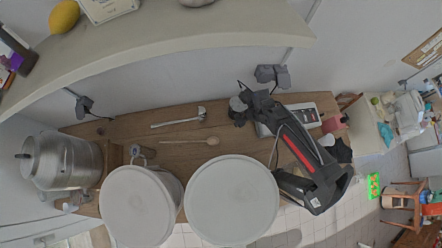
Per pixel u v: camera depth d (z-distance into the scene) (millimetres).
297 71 554
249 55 443
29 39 140
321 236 1185
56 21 114
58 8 104
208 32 128
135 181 348
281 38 138
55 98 398
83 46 133
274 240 1216
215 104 717
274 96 737
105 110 627
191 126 681
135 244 288
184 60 427
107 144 514
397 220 1049
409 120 599
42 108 417
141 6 155
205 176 358
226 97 734
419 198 549
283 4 158
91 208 531
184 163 627
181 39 128
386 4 153
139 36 129
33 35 140
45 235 346
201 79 548
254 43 146
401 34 225
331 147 639
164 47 134
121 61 136
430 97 941
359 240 1081
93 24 151
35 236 277
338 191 216
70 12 124
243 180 355
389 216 1115
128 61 139
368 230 1110
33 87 116
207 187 349
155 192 341
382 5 164
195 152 643
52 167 244
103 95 501
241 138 665
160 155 636
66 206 467
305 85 689
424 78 525
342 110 1024
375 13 201
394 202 1008
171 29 131
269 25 136
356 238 1102
